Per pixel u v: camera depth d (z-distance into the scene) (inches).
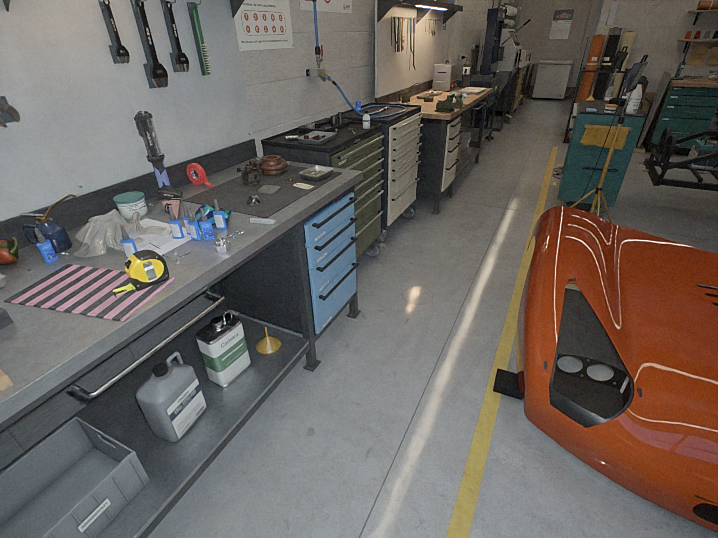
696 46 203.13
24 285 42.51
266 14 84.09
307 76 102.23
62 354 33.15
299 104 101.72
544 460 61.40
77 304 39.06
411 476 59.50
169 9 59.85
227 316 64.60
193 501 56.77
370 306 96.63
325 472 60.24
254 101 86.81
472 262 114.30
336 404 71.25
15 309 38.76
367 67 130.52
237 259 48.80
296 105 100.68
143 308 38.60
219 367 62.55
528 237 127.54
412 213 140.65
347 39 115.62
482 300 98.10
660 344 60.39
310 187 67.91
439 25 174.98
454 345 84.19
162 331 77.90
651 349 60.22
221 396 63.49
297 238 63.26
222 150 76.52
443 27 190.96
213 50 69.90
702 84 188.06
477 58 252.22
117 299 39.70
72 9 49.49
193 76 67.39
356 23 118.16
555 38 370.94
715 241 123.31
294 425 67.55
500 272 109.35
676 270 70.28
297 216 58.80
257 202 61.34
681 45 205.91
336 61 112.89
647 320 63.87
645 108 223.83
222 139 76.31
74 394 64.47
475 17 241.87
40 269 45.41
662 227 132.52
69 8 49.18
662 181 127.60
